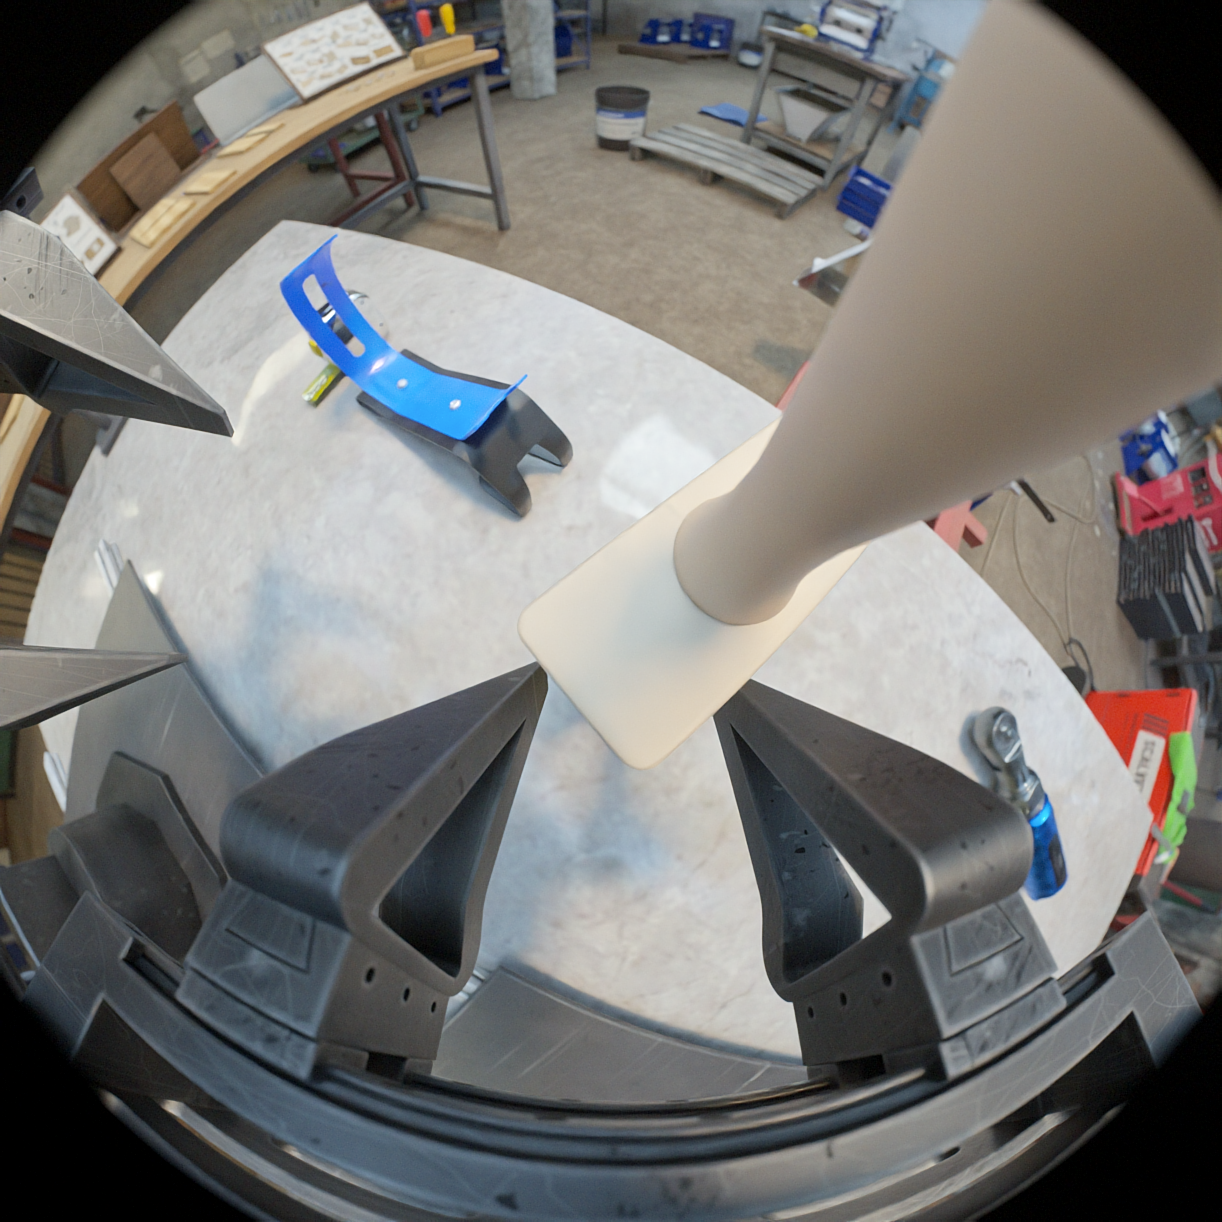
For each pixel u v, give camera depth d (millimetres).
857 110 910
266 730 198
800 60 807
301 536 221
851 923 52
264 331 253
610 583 67
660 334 1179
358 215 1076
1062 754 211
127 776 148
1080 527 1165
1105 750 212
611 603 66
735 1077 142
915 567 232
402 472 230
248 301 262
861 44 578
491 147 879
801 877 58
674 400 245
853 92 843
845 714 214
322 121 414
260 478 227
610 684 63
